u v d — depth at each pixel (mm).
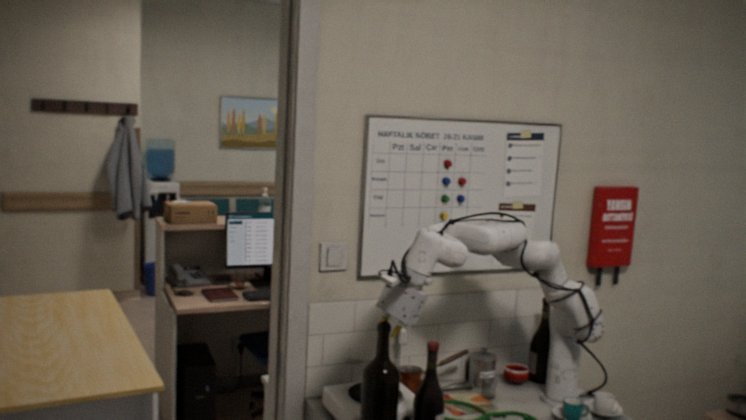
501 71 2252
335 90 2035
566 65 2351
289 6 1986
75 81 5695
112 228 5994
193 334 4243
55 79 5634
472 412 2114
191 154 6948
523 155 2320
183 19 6715
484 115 2253
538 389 2324
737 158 2754
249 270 4321
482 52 2213
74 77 5688
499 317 2399
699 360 2851
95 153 5844
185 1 6696
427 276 1769
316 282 2108
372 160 2102
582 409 2088
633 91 2487
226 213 3893
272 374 2177
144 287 6558
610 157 2492
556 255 2036
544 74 2321
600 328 2114
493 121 2255
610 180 2509
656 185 2603
